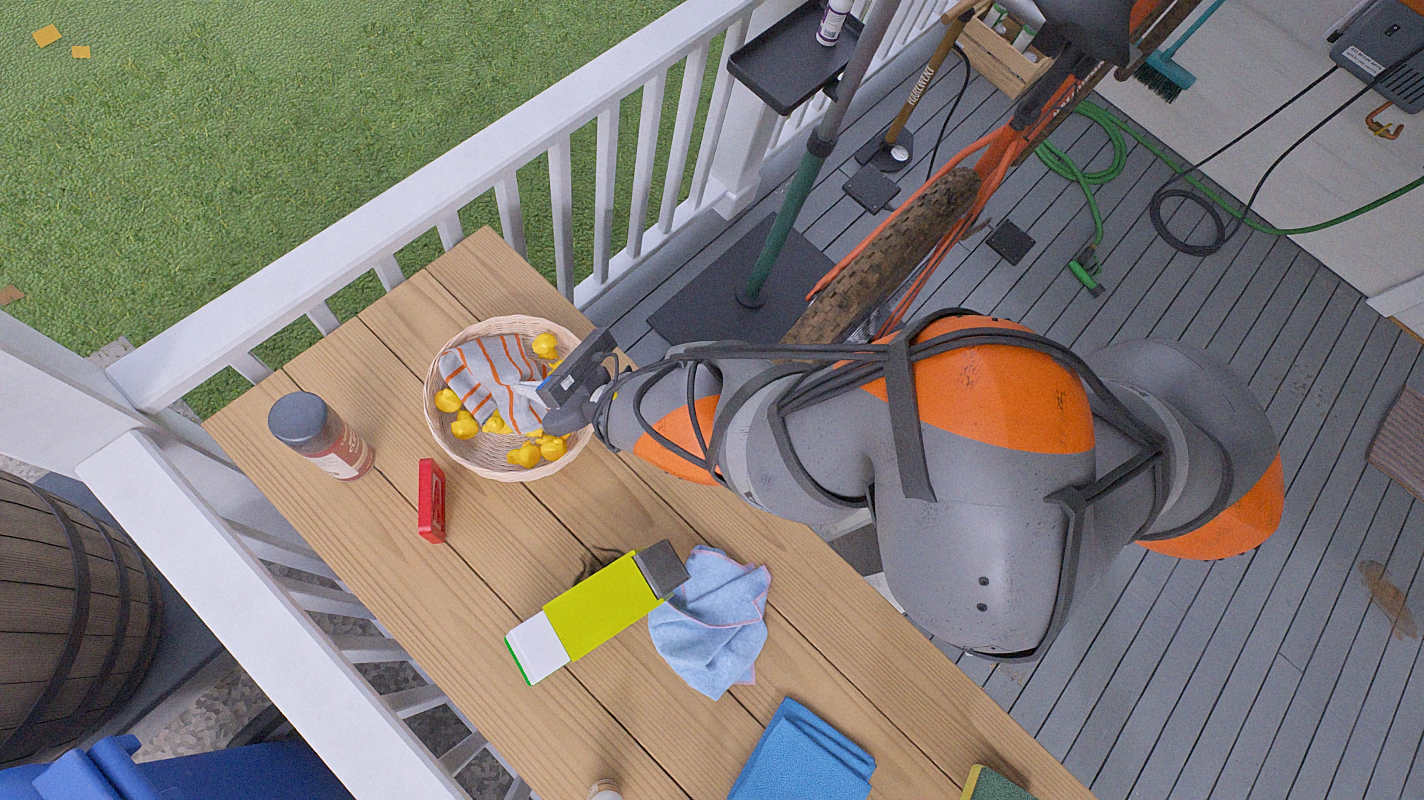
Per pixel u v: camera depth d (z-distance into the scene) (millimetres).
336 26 2302
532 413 990
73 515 1166
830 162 2416
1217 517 619
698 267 2175
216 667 1500
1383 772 1925
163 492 882
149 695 1297
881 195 1496
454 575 947
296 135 2127
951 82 2655
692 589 974
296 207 2039
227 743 1537
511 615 939
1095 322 2341
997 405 405
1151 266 2472
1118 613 1974
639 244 1947
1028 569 405
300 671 834
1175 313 2410
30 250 1856
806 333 1064
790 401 543
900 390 445
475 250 1132
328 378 1018
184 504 881
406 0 2389
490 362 987
